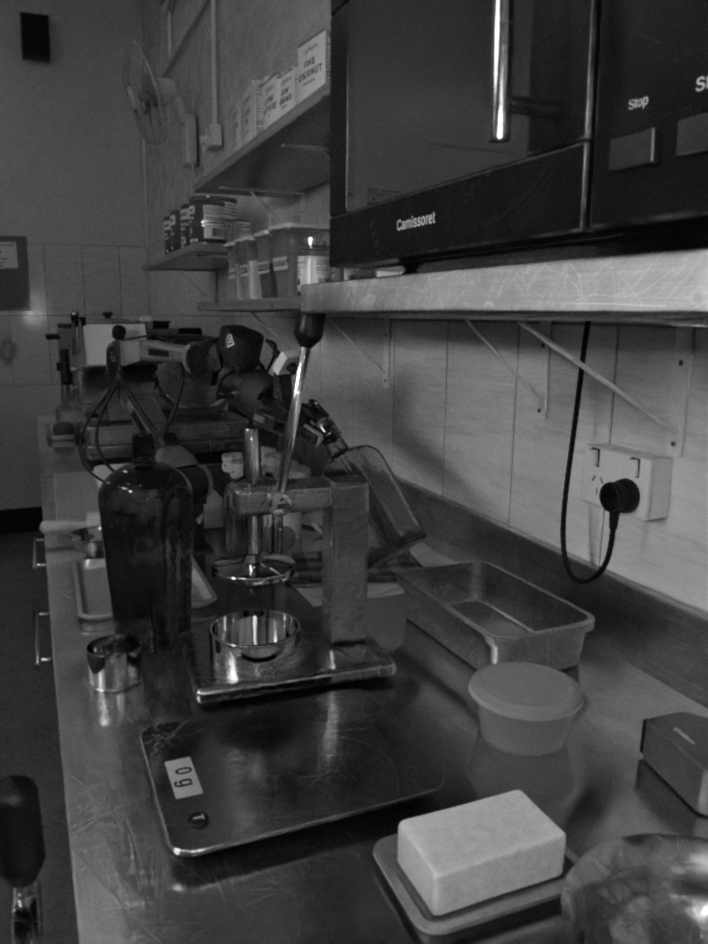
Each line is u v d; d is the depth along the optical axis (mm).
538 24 414
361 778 670
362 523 904
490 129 392
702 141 315
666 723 712
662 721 716
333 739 732
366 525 907
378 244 627
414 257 592
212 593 1128
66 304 4423
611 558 994
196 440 2222
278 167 1627
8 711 2510
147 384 1441
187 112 3261
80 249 4391
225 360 1169
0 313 4293
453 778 703
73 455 2290
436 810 656
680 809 654
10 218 4218
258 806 629
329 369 1890
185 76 3253
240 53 2442
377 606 1123
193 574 1239
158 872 577
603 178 378
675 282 328
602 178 379
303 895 556
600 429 996
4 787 408
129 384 1416
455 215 512
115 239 4462
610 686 880
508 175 453
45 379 4461
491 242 476
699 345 834
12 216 4220
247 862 590
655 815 647
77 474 1936
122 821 636
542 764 725
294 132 1309
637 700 847
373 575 1242
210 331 3100
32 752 2275
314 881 570
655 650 899
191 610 1101
